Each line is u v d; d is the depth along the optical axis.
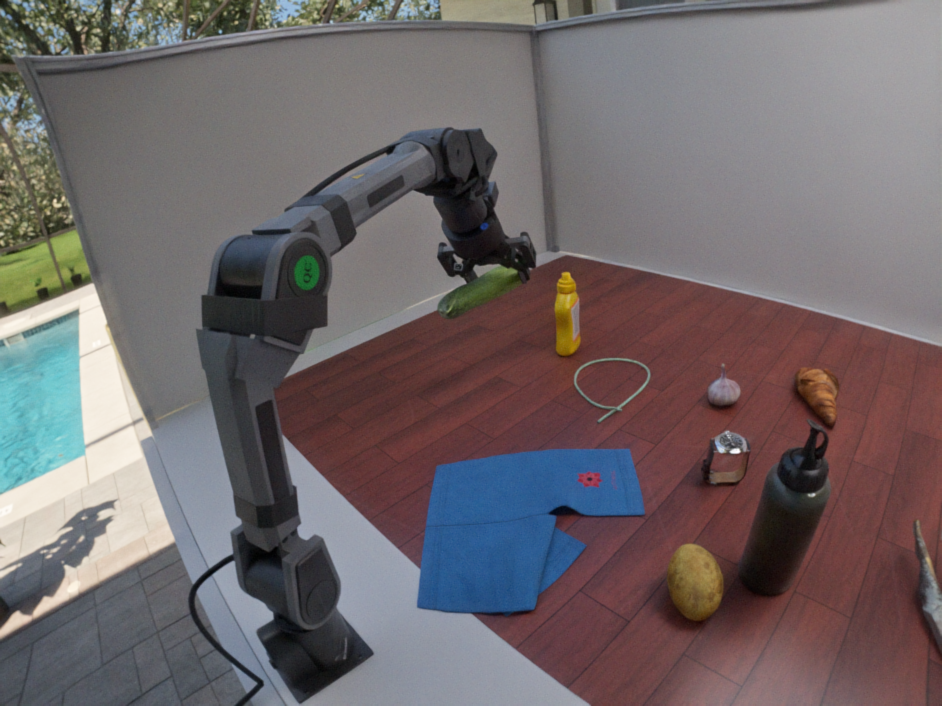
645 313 1.156
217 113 0.869
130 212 0.806
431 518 0.650
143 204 0.820
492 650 0.468
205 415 0.943
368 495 0.704
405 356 1.087
